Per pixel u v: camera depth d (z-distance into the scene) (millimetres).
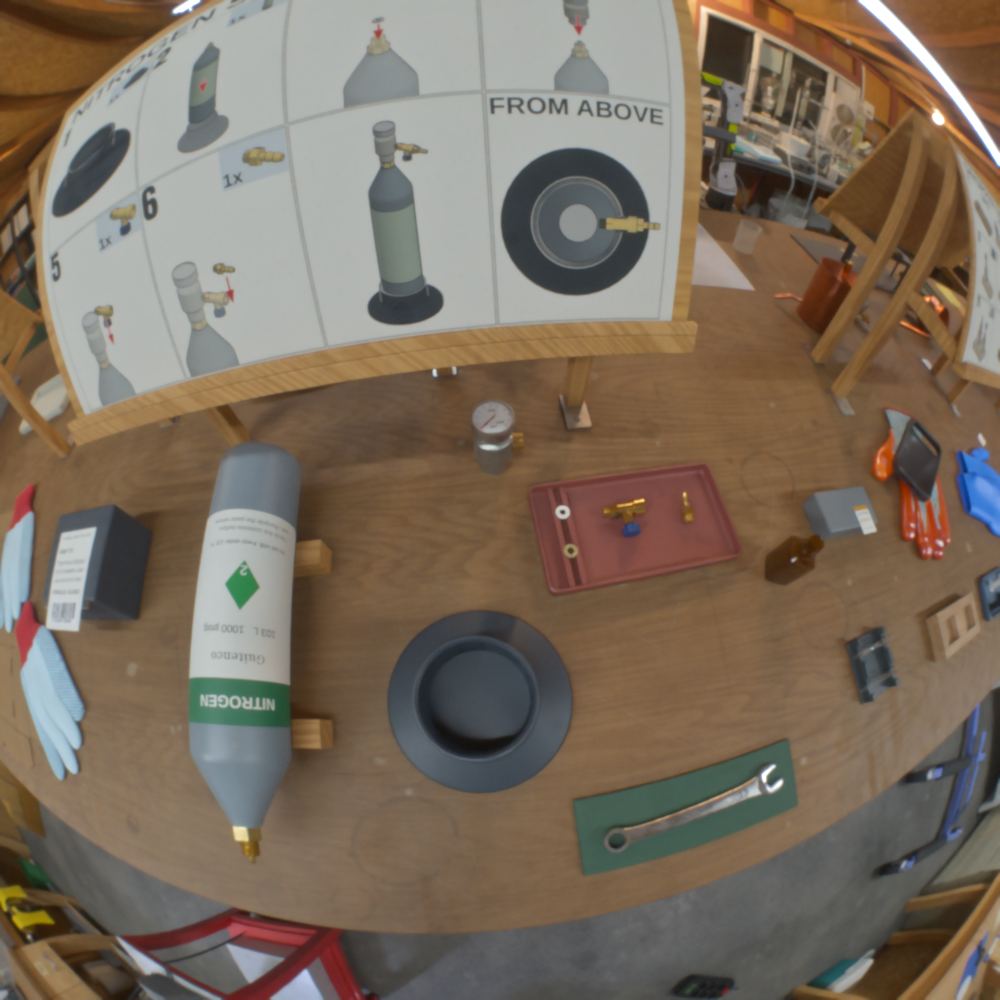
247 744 239
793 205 2129
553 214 195
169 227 159
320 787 301
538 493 425
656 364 520
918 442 438
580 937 802
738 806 286
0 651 300
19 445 489
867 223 408
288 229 180
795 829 271
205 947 622
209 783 226
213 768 224
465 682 342
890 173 276
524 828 291
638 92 149
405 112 151
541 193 187
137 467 450
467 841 285
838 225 401
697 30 1213
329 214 180
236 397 224
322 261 196
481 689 339
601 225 201
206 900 755
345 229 187
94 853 686
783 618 368
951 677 315
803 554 399
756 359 534
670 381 506
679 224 202
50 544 394
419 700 298
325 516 418
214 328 206
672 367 518
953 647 313
